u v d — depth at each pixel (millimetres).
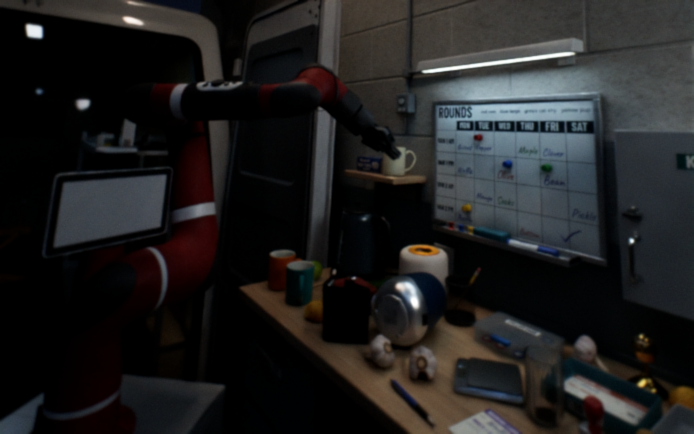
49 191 4623
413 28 1557
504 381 775
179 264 928
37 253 4192
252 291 1207
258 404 1108
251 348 1181
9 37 2576
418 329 892
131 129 2190
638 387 747
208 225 1038
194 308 2138
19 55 3288
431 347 926
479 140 1233
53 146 4681
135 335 2472
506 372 805
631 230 843
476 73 1299
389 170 1366
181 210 1026
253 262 1804
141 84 981
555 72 1097
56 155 4694
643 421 659
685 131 796
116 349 875
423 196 1406
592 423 618
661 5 924
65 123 4768
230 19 3230
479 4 1326
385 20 1697
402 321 894
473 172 1241
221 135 2329
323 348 906
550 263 1041
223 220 2128
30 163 4544
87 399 822
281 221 1658
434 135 1377
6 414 1893
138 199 963
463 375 806
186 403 982
